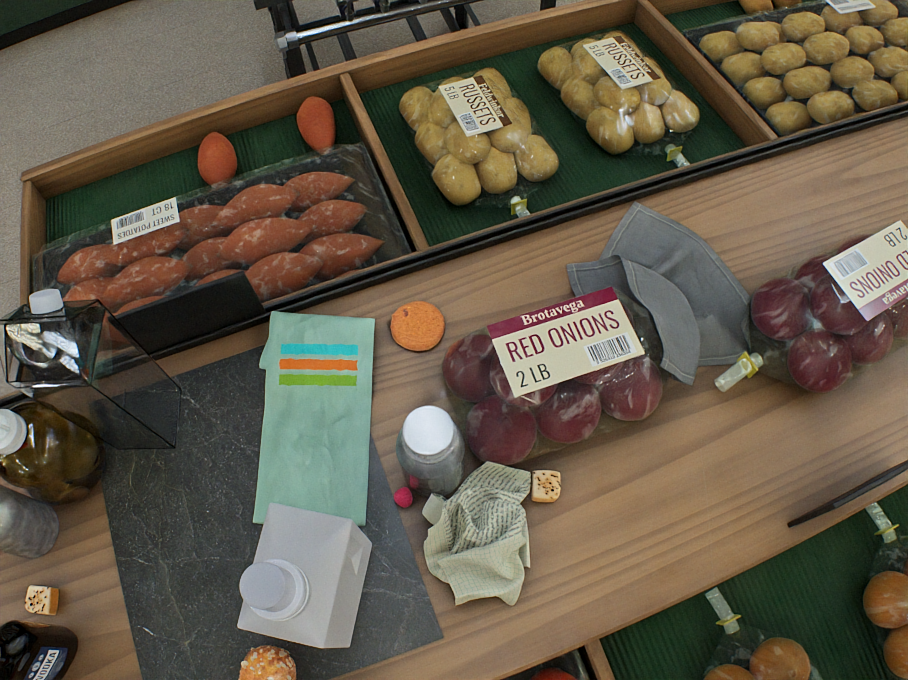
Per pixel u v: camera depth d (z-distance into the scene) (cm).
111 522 68.6
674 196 84.6
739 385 73.5
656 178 84.1
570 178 106.9
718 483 68.9
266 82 224.5
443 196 106.5
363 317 78.3
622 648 76.4
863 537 80.6
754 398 72.8
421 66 120.5
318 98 113.3
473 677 61.7
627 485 69.2
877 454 69.4
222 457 71.5
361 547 59.8
